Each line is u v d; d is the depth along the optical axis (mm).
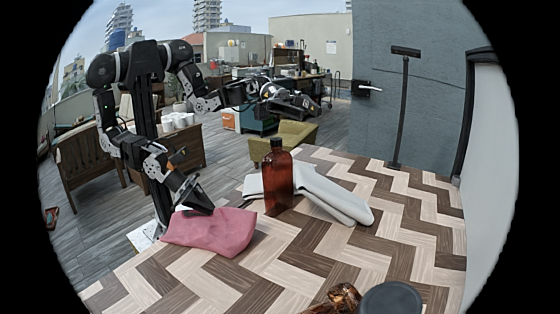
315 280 448
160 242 537
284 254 523
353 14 1043
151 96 673
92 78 461
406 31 935
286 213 670
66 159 1466
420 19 858
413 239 528
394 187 775
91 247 1255
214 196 2046
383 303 99
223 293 414
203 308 373
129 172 2162
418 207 654
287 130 2883
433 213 615
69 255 1051
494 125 392
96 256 1189
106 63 486
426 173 858
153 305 354
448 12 725
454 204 639
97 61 456
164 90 6257
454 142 1008
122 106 3480
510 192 232
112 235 1445
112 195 1968
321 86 4380
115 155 567
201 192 617
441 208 632
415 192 735
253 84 635
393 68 1059
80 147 1595
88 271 1017
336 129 3777
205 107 729
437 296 338
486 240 312
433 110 1025
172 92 6545
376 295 105
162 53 640
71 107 3815
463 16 658
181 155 533
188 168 2389
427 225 569
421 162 1155
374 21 1002
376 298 103
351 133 1321
